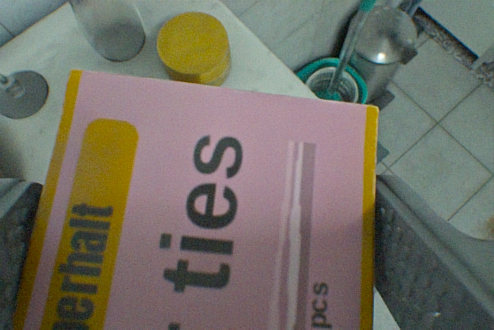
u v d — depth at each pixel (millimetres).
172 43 440
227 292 84
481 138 1577
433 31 1714
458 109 1614
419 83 1650
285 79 480
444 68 1667
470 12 1494
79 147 90
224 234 87
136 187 88
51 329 79
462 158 1555
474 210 1497
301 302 84
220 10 509
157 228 86
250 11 901
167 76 484
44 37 503
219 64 437
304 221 89
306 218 89
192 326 81
